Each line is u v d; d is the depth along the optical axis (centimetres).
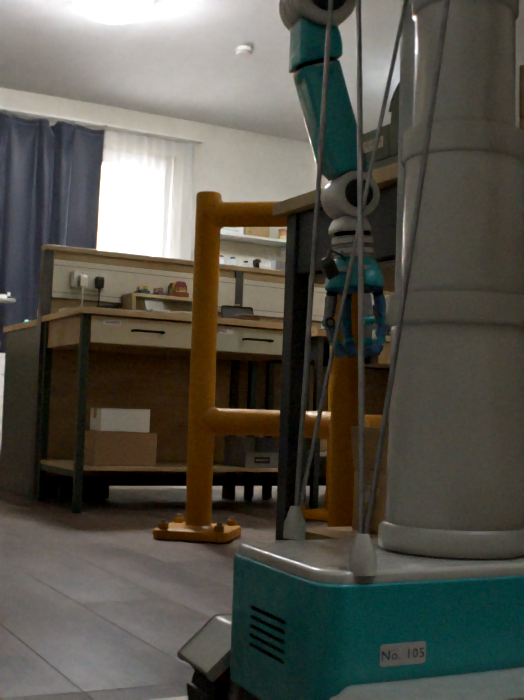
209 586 222.2
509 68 112.7
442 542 105.3
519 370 108.8
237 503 432.4
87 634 168.9
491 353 107.0
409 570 97.5
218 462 440.5
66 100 695.2
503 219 109.5
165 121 731.9
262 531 331.7
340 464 248.5
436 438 107.1
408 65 162.0
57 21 552.3
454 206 109.1
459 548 104.9
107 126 699.1
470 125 108.9
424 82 113.7
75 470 364.3
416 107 115.4
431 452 107.2
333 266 135.5
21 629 169.9
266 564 105.4
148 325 379.8
